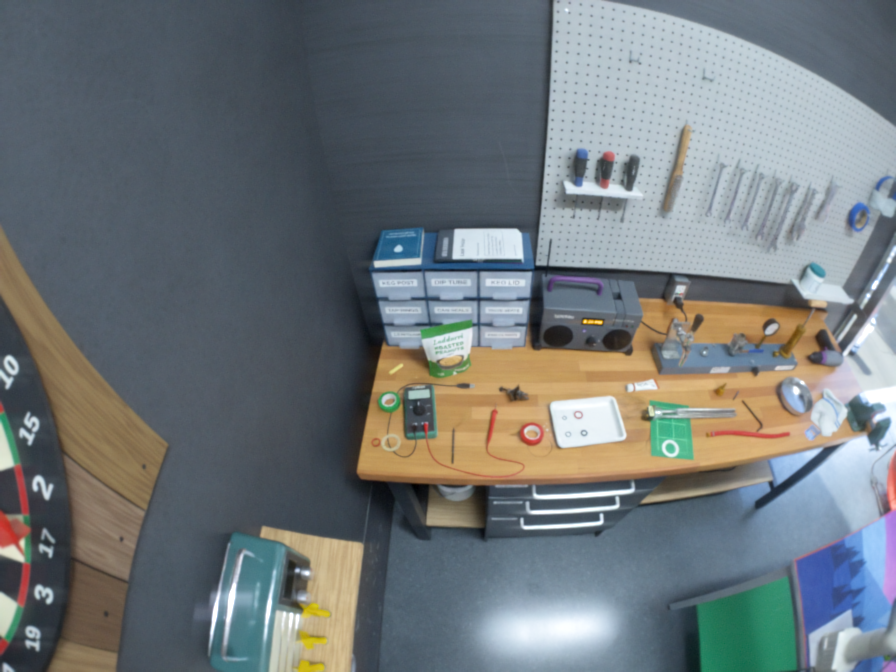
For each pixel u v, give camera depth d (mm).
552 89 754
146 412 366
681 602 1192
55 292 219
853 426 857
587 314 1039
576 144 856
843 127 623
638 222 1010
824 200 829
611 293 1076
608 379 1086
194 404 470
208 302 508
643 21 590
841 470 1563
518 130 862
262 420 672
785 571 667
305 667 396
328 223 991
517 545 1579
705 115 739
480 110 826
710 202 894
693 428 956
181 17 287
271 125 626
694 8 545
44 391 188
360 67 736
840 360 1016
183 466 429
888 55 365
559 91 756
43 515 159
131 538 286
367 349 1407
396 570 1505
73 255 239
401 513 1695
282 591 450
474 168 948
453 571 1504
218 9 354
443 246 989
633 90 729
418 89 786
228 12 381
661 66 668
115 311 314
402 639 1283
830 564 592
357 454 1260
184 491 421
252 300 641
